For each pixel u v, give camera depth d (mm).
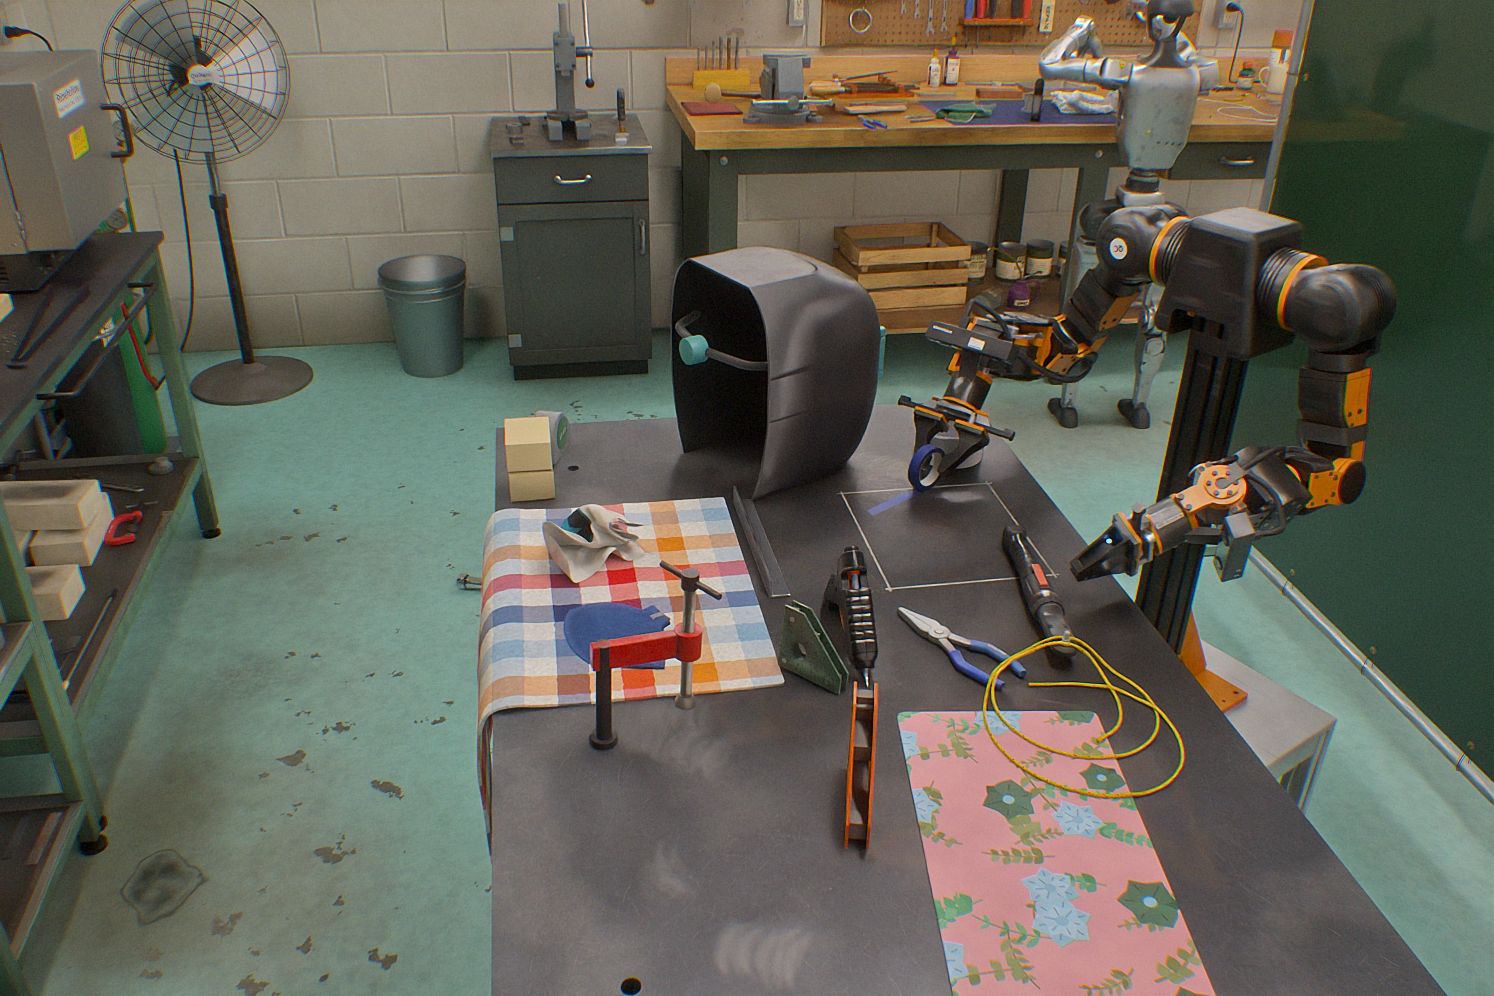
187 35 3458
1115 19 4274
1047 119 3746
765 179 4362
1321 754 1899
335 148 4045
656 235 4391
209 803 2318
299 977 1971
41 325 2285
